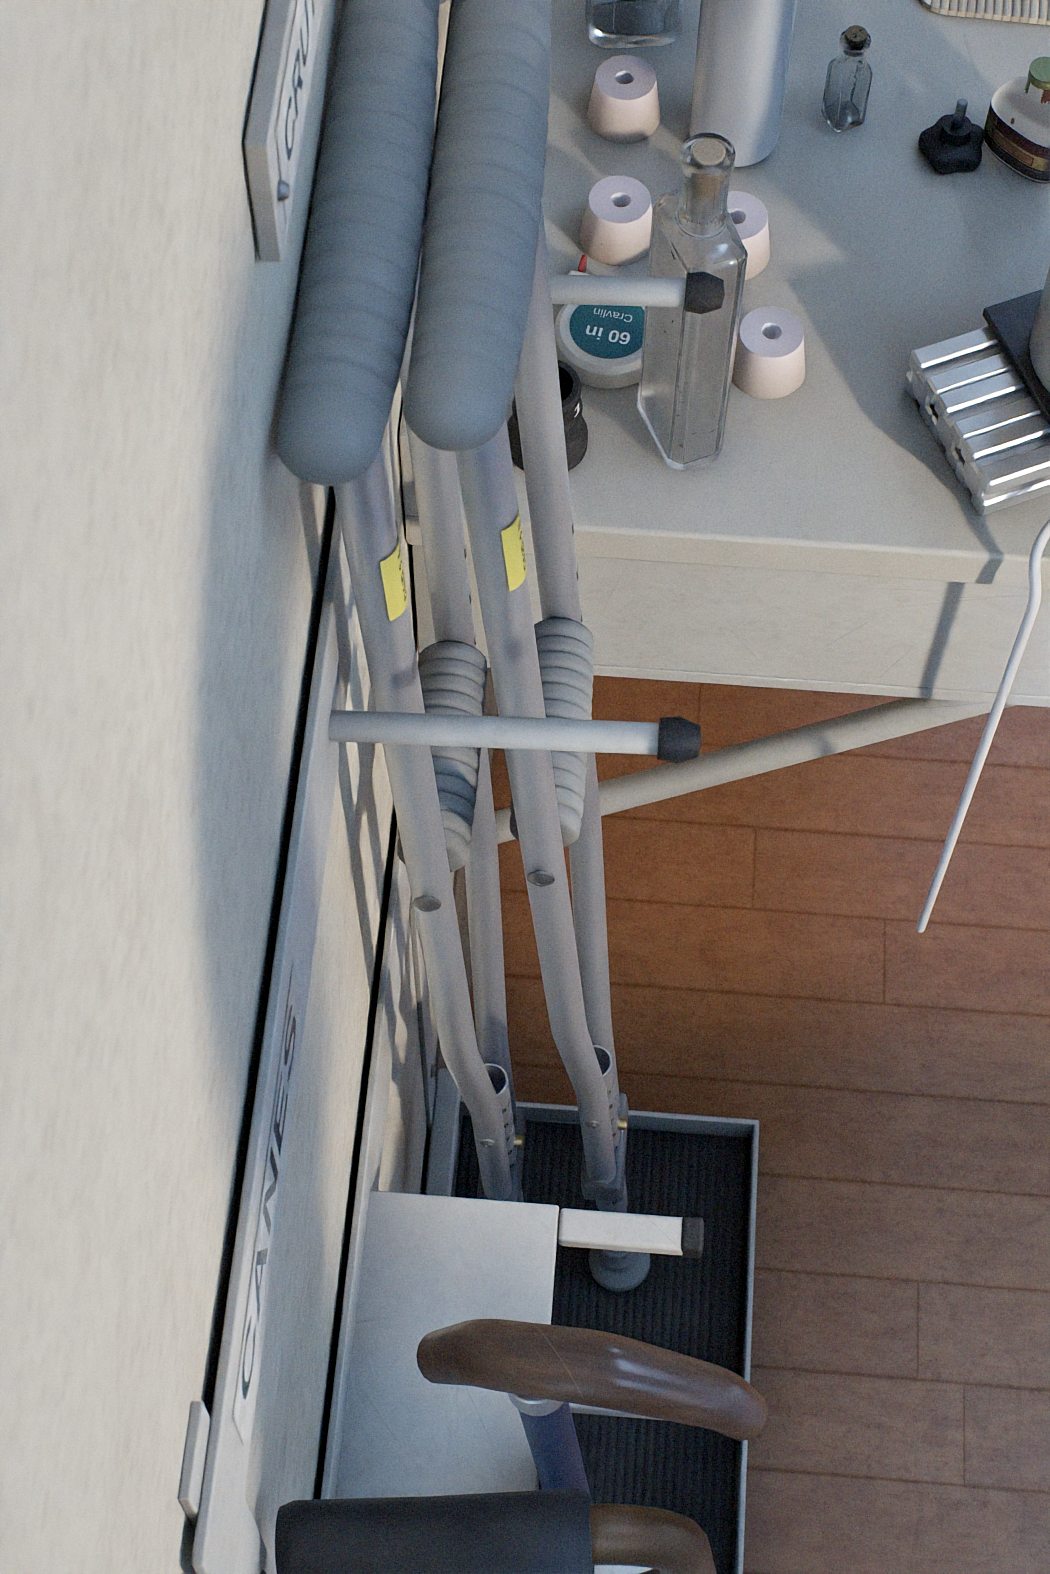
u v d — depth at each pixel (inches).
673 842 82.78
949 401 50.05
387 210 32.24
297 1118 39.36
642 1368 39.79
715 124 53.28
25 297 18.08
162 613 24.46
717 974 80.55
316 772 35.78
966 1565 71.86
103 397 21.00
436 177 33.05
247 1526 35.36
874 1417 73.86
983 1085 78.74
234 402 27.97
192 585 26.07
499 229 32.14
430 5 33.94
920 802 83.45
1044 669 54.16
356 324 31.20
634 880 82.13
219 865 29.33
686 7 56.71
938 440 50.88
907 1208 76.86
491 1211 50.28
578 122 55.10
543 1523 36.68
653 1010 79.97
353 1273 48.17
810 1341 74.93
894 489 50.50
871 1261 76.08
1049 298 48.49
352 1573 36.83
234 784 30.06
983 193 54.12
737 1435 40.59
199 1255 29.97
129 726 23.19
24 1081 19.88
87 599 20.94
